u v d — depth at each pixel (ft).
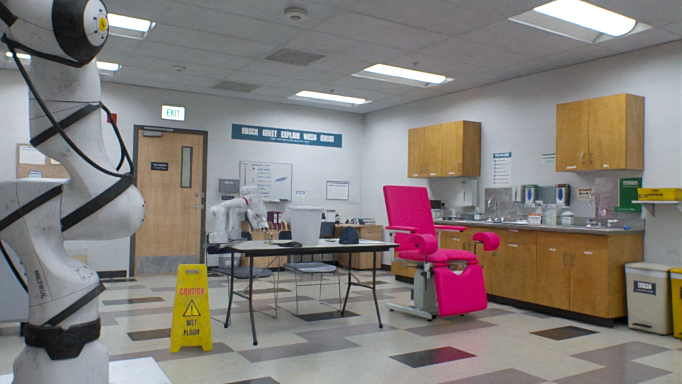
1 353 11.994
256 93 25.529
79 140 2.848
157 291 20.463
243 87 24.271
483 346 13.521
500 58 18.505
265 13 14.543
